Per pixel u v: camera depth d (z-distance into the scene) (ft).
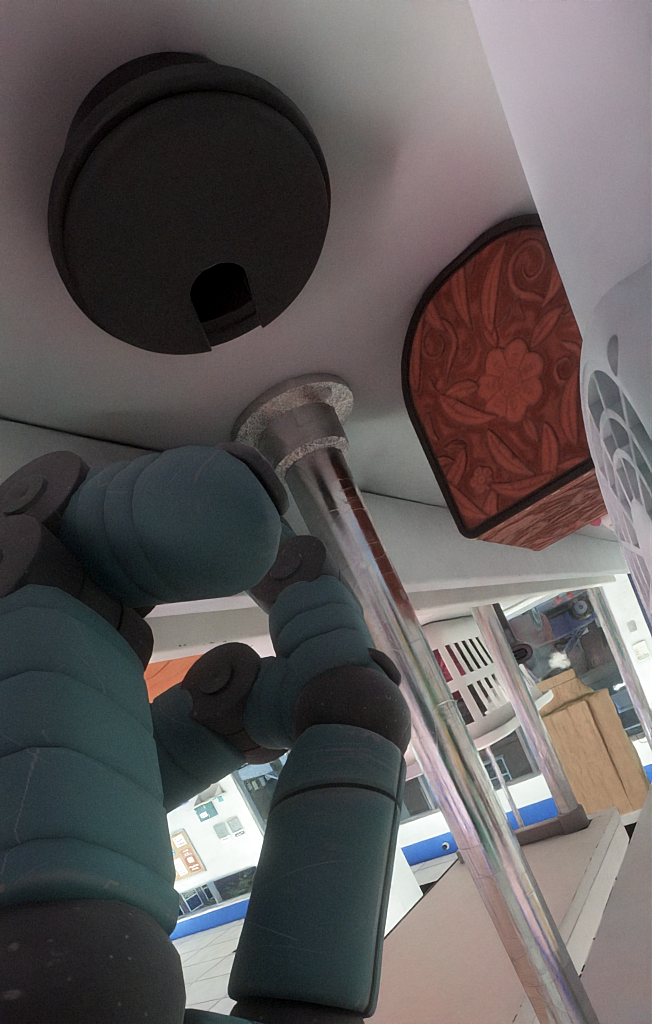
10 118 0.464
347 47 0.519
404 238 0.732
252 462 0.227
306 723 0.308
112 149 0.453
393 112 0.585
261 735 0.345
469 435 0.866
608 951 1.821
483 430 0.858
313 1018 0.246
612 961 1.757
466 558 1.832
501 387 0.830
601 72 0.284
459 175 0.685
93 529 0.228
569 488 0.881
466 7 0.535
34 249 0.555
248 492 0.221
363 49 0.526
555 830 3.155
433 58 0.559
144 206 0.496
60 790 0.167
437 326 0.834
